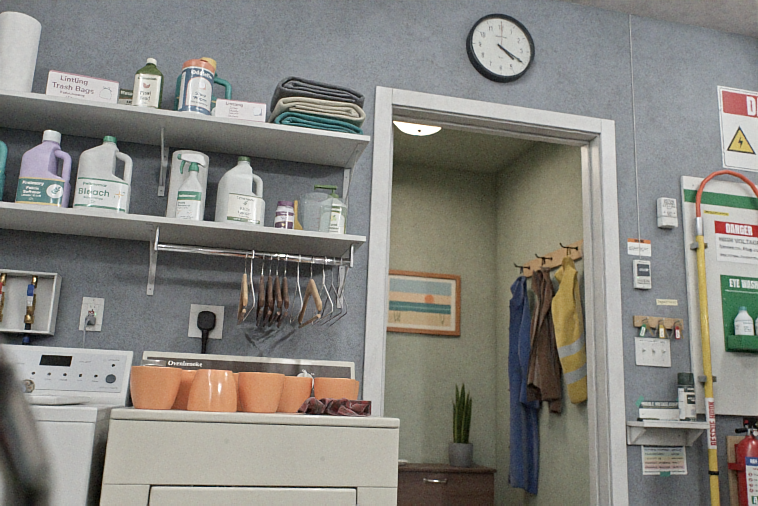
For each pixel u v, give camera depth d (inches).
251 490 62.69
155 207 97.26
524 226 167.81
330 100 96.45
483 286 180.83
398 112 111.11
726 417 112.35
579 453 134.13
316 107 95.32
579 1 121.00
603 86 119.58
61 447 61.23
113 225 87.84
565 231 147.45
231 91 99.21
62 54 98.44
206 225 86.65
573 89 117.98
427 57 112.45
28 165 85.78
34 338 90.20
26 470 14.57
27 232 92.58
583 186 120.49
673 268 115.60
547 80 117.09
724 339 114.27
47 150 86.78
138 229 89.44
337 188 104.27
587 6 122.18
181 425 62.86
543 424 149.50
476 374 175.55
